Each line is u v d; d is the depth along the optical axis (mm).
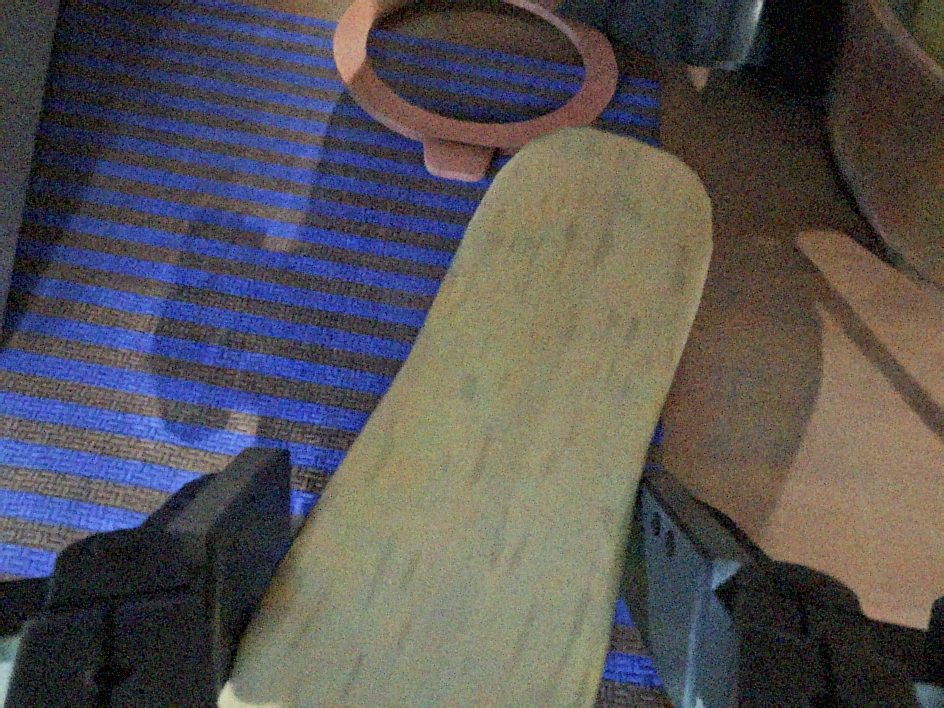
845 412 168
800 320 182
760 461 158
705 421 162
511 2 244
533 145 149
